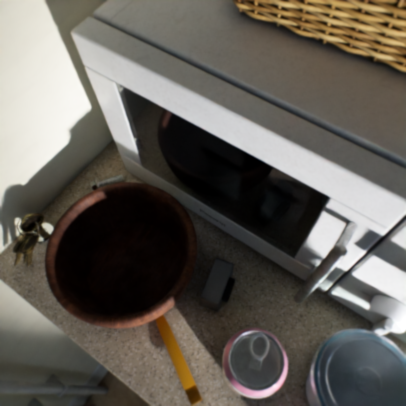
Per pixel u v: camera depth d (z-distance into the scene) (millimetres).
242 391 358
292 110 308
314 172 301
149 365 466
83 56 382
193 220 557
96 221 526
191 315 493
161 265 520
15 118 444
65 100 497
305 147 289
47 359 857
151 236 541
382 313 379
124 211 538
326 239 374
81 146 573
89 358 1094
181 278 437
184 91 323
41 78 446
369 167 279
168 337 476
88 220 515
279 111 306
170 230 534
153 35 350
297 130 297
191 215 561
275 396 447
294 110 307
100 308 485
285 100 309
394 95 309
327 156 285
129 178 594
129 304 495
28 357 775
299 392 448
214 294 459
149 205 524
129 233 544
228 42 344
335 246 296
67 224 483
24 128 463
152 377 460
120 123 456
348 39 314
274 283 510
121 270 518
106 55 353
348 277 411
